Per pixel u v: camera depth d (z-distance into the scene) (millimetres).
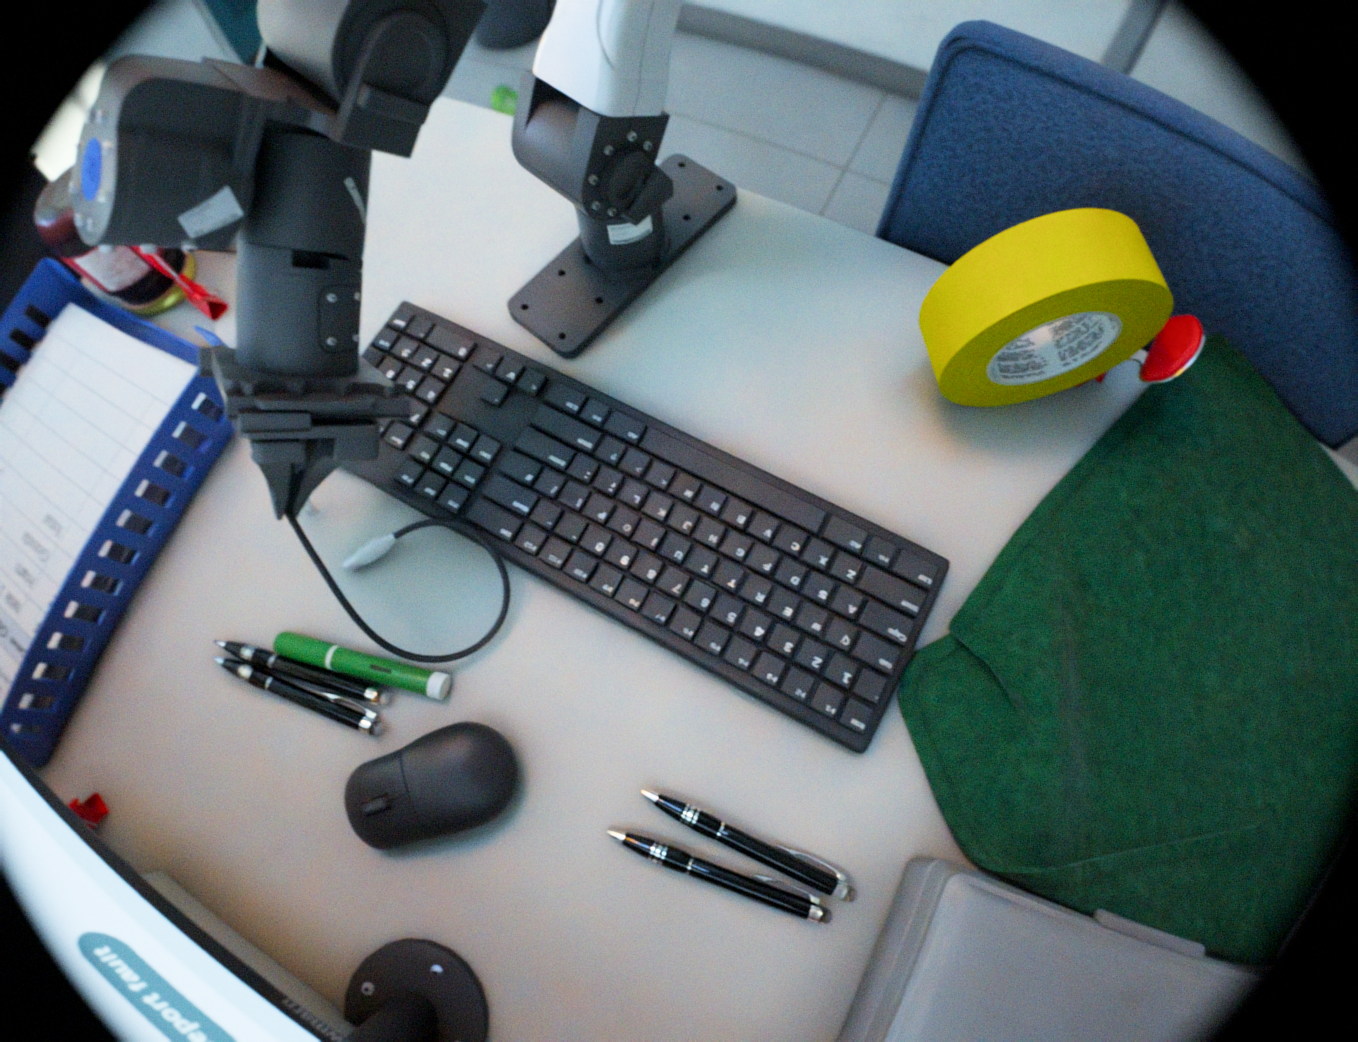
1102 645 391
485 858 380
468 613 423
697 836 378
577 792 388
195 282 496
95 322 481
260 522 450
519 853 380
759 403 456
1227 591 395
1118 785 367
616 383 466
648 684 404
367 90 221
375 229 521
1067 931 281
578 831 382
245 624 429
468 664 414
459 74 1598
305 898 376
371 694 400
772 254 491
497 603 424
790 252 491
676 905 367
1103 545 409
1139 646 389
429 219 520
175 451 425
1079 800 360
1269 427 427
